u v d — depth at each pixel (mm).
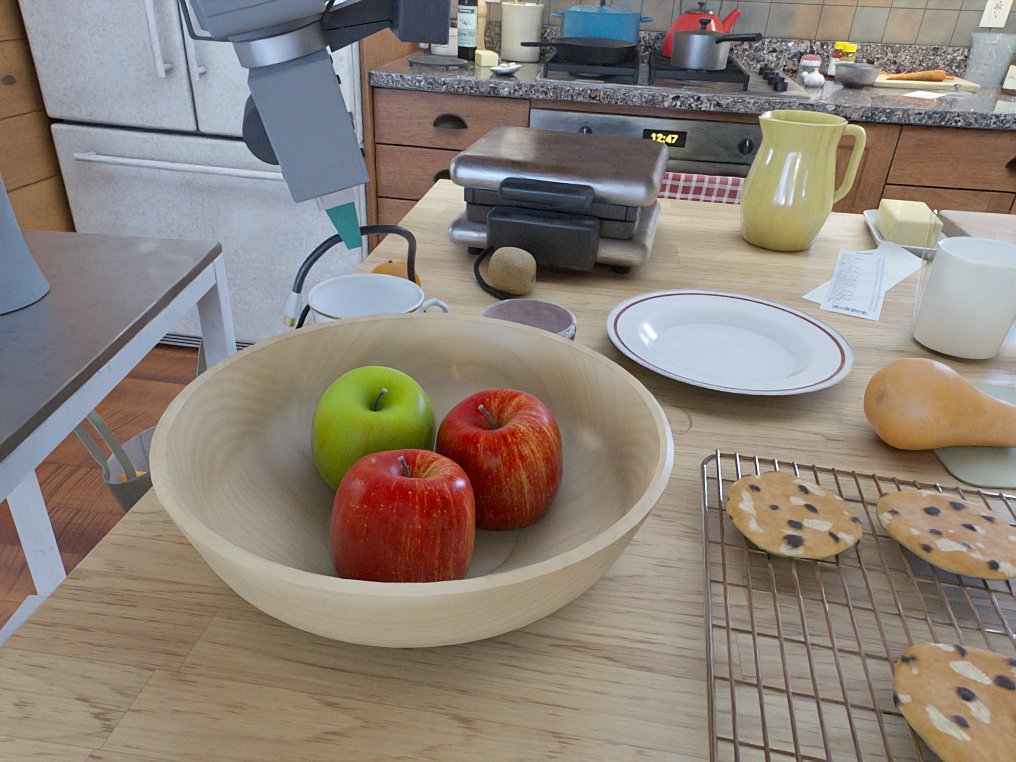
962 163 2099
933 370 537
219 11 408
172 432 397
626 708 362
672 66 2255
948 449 570
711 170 2178
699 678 379
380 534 364
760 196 931
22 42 2199
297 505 452
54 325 817
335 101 474
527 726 351
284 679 367
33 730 340
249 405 469
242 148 2224
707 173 2183
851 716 344
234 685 363
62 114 2258
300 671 372
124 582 417
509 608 326
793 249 952
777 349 699
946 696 346
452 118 2223
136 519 462
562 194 791
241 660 376
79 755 331
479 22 2567
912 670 357
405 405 445
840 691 378
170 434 394
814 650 399
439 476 383
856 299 825
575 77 2246
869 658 378
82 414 747
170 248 1034
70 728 341
